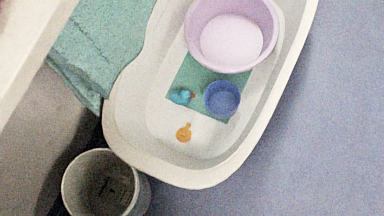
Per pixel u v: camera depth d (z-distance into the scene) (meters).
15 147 0.934
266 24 1.260
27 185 1.050
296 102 1.304
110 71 0.941
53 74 0.951
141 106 1.256
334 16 1.361
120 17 0.833
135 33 0.913
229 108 1.255
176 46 1.320
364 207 1.217
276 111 1.302
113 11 0.791
